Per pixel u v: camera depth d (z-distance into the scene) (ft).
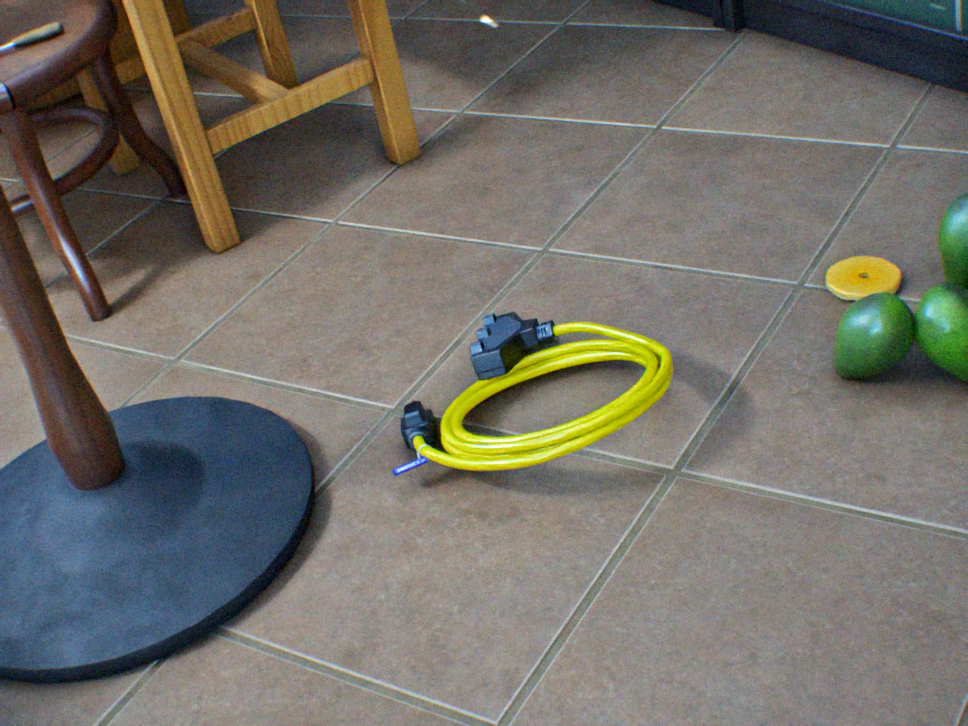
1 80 5.012
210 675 3.666
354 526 4.059
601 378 4.420
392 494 4.147
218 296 5.367
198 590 3.823
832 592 3.468
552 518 3.915
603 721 3.278
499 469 3.871
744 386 4.237
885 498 3.707
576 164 5.679
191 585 3.838
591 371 4.462
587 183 5.524
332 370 4.772
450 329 4.837
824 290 4.586
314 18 7.822
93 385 5.009
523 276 5.044
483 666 3.501
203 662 3.713
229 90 7.161
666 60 6.365
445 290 5.061
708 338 4.483
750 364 4.333
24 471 4.456
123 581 3.874
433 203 5.647
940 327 3.874
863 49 5.899
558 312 4.788
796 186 5.176
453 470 4.184
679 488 3.911
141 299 5.475
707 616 3.488
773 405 4.132
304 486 4.137
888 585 3.448
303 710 3.498
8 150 7.114
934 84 5.656
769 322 4.489
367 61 5.743
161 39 5.179
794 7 6.085
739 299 4.632
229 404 4.574
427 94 6.589
